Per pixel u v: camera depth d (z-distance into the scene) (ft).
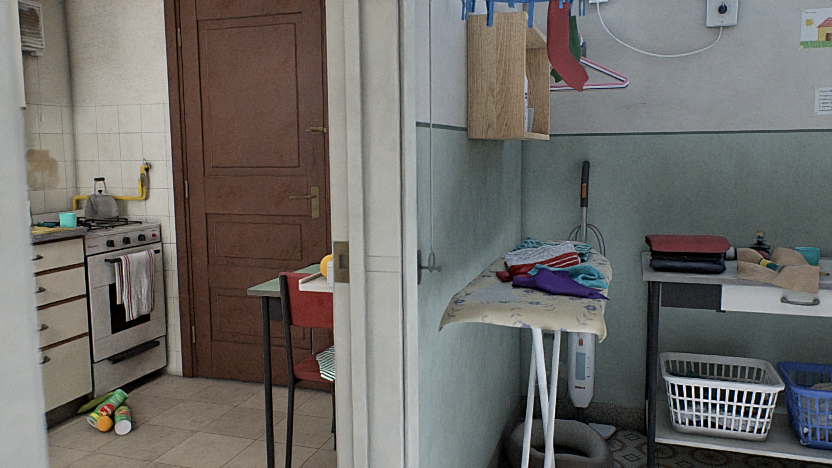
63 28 12.019
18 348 1.709
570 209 9.604
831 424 7.747
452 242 6.057
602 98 9.302
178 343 12.060
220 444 9.252
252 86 11.038
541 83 8.142
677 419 8.216
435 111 5.432
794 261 7.715
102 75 11.949
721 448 7.829
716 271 7.575
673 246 7.653
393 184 4.592
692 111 8.958
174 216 11.789
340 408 4.913
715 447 7.849
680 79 8.962
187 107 11.460
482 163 7.192
